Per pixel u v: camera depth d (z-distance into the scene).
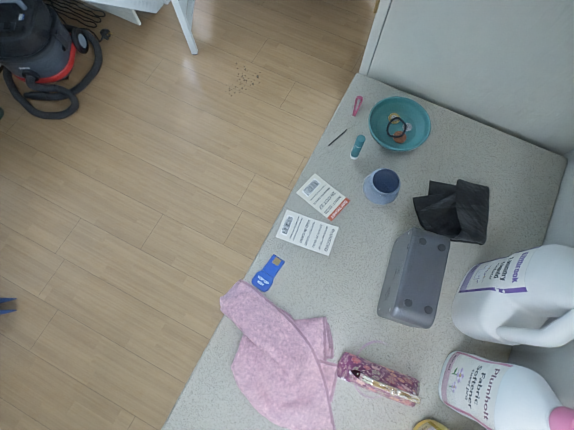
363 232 0.573
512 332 0.402
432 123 0.635
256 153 1.590
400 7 0.528
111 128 1.628
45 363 1.321
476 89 0.599
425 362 0.513
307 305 0.538
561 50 0.474
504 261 0.453
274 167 1.569
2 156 1.584
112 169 1.565
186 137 1.614
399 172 0.606
